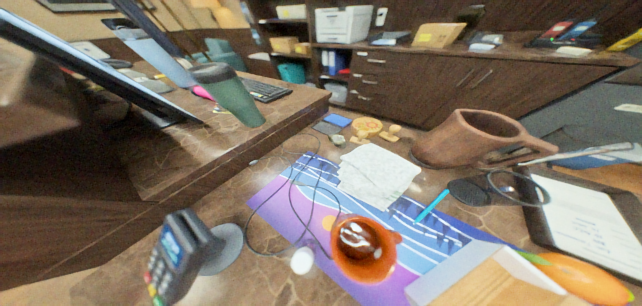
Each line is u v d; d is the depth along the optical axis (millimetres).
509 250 190
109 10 1836
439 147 272
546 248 221
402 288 201
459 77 917
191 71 229
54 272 195
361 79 1309
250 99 295
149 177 261
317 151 403
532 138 201
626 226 237
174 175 261
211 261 230
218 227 268
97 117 442
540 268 192
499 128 245
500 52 749
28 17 1537
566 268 178
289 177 342
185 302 202
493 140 206
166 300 162
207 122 389
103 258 235
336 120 494
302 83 2162
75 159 228
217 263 228
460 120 230
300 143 435
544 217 235
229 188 333
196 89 466
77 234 190
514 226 249
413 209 278
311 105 445
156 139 344
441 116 1200
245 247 246
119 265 237
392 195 263
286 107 428
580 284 166
